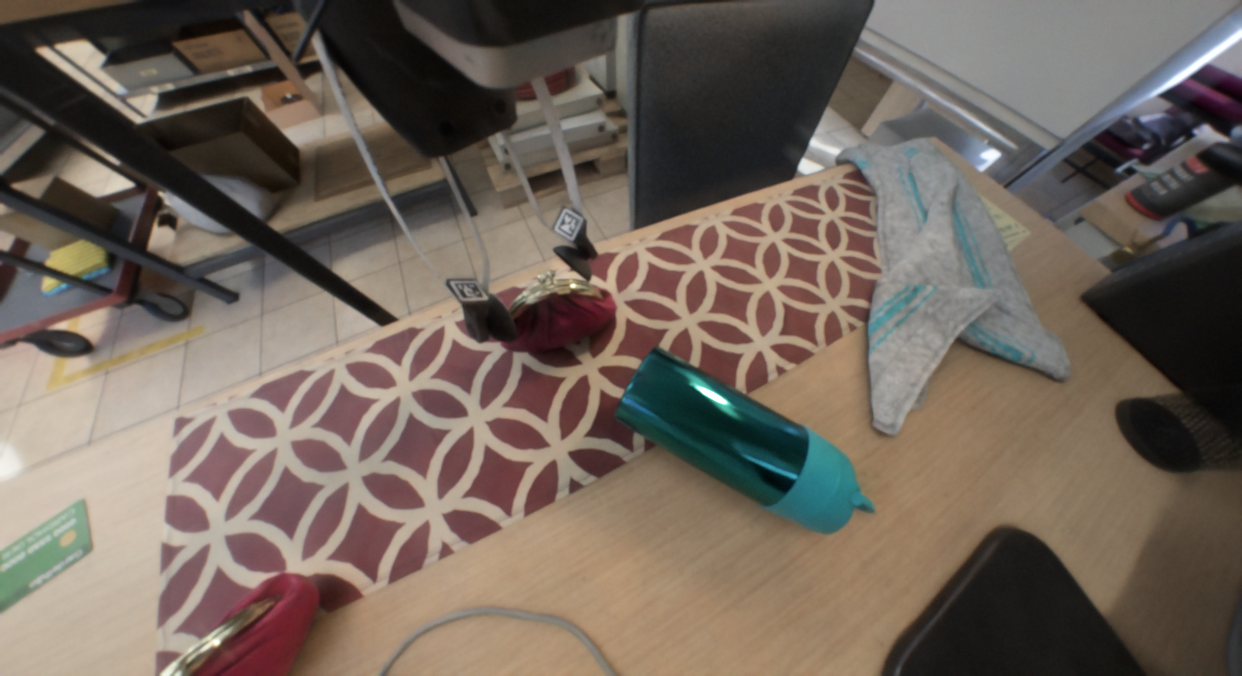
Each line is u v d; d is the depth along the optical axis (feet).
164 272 2.993
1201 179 1.232
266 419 0.778
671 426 0.632
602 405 0.846
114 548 0.633
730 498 0.765
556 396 0.852
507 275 3.979
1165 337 0.949
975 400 0.909
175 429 0.752
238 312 3.575
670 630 0.642
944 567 0.710
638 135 1.437
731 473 0.621
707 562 0.702
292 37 5.521
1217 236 0.822
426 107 0.315
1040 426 0.881
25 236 2.879
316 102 5.568
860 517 0.754
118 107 5.445
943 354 0.893
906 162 1.374
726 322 0.975
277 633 0.505
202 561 0.633
